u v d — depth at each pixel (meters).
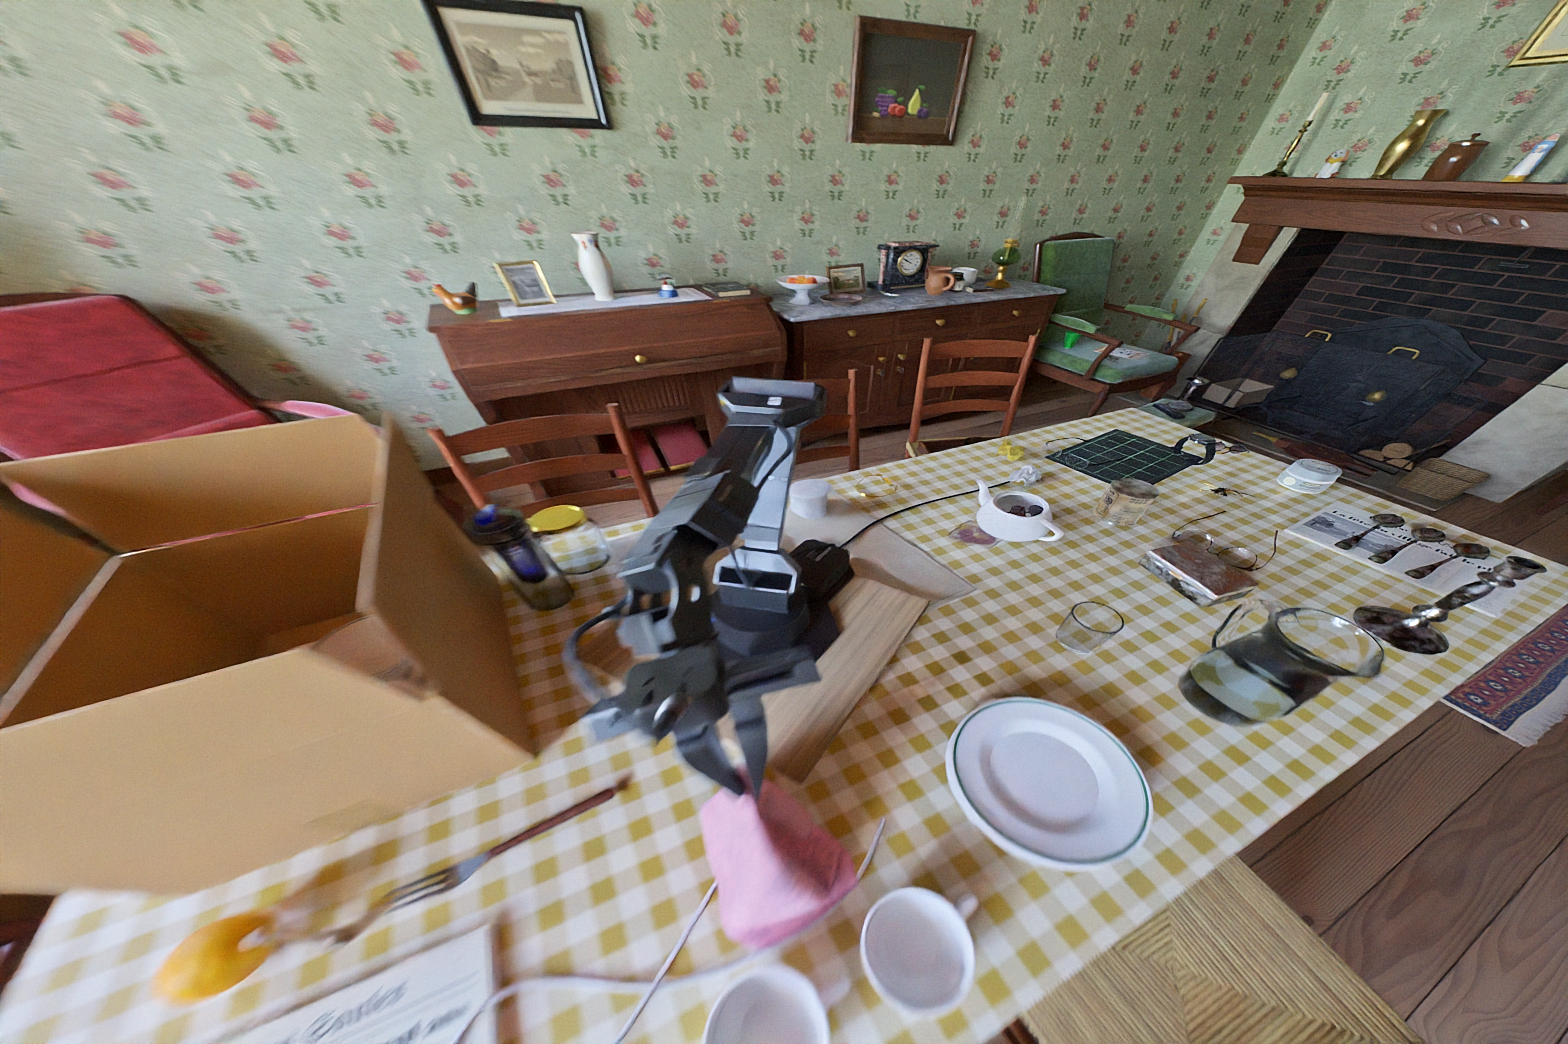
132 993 0.414
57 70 1.167
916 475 1.114
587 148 1.654
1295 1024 0.597
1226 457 1.197
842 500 1.026
